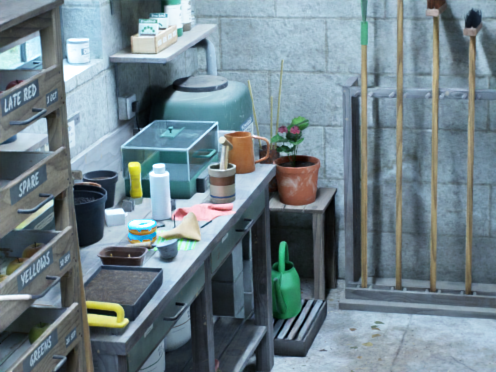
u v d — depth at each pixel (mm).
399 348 5573
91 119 4948
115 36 5159
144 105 5517
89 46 5041
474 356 5471
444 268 6203
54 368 3095
